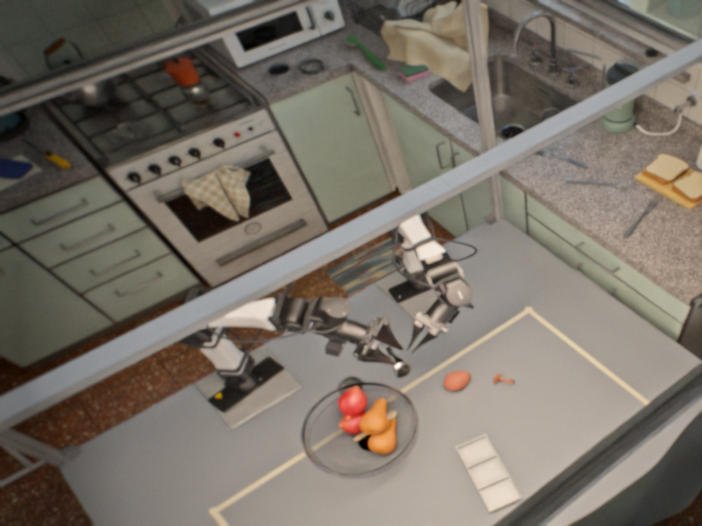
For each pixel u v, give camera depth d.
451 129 2.256
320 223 2.971
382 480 1.671
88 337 2.736
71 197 2.205
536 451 1.713
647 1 1.592
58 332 2.547
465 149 2.242
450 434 1.745
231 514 1.624
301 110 2.524
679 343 2.098
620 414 1.776
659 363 1.873
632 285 2.038
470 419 1.771
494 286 2.050
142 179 2.291
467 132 2.245
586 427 1.753
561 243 2.215
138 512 1.631
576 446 1.721
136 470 1.696
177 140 2.273
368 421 1.640
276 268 0.815
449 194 0.902
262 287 0.797
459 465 1.692
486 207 2.492
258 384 1.812
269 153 2.460
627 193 2.059
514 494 1.640
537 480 1.666
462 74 2.486
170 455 1.720
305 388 1.835
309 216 2.898
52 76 1.081
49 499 2.365
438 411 1.787
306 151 2.673
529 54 2.518
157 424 1.774
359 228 0.855
